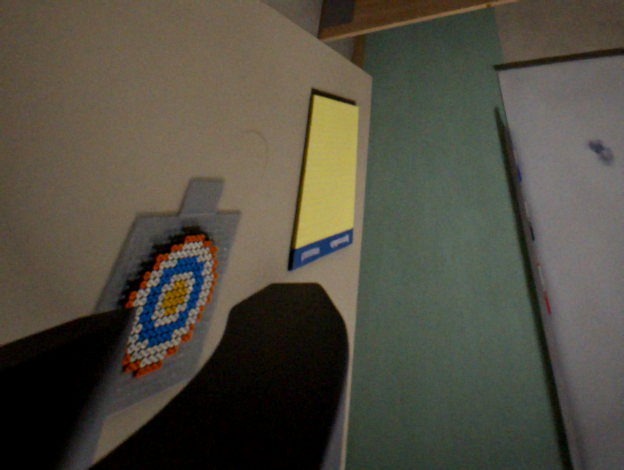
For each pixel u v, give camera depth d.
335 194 0.534
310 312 0.079
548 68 1.680
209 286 0.335
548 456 1.132
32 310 0.242
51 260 0.252
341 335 0.069
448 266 1.429
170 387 0.305
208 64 0.379
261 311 0.080
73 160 0.269
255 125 0.421
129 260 0.290
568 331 1.224
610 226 1.315
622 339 1.180
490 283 1.359
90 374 0.082
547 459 1.130
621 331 1.188
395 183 1.662
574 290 1.265
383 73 2.020
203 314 0.335
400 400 1.299
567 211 1.375
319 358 0.061
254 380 0.056
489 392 1.231
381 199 1.649
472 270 1.396
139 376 0.280
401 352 1.357
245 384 0.056
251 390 0.054
